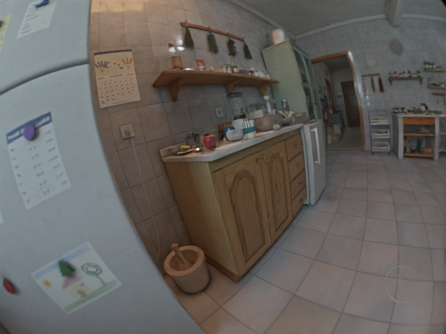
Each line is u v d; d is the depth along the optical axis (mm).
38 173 197
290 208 1226
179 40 1097
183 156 832
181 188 1014
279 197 1089
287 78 1756
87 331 210
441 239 320
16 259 129
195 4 1143
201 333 482
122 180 921
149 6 860
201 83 1247
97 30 660
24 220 166
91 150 278
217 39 1361
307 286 741
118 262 313
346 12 1445
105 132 834
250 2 1574
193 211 998
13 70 107
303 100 1722
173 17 1023
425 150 1342
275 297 749
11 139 142
